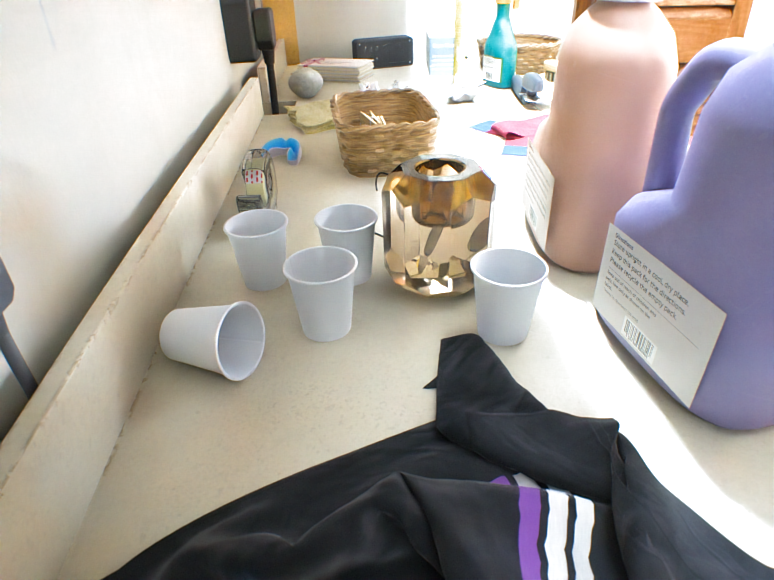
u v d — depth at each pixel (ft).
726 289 0.959
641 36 1.257
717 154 0.924
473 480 0.997
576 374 1.242
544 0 4.510
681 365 1.087
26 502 0.797
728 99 0.896
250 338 1.336
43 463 0.851
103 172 1.471
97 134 1.445
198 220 1.806
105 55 1.512
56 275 1.208
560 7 4.548
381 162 2.281
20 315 1.066
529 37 4.358
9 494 0.760
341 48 4.628
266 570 0.782
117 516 0.963
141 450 1.094
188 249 1.681
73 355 1.001
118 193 1.560
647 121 1.339
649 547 0.786
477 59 4.608
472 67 4.313
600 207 1.473
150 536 0.928
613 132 1.357
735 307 0.951
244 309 1.295
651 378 1.220
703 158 0.961
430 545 0.827
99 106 1.463
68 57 1.304
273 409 1.183
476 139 2.718
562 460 0.977
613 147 1.377
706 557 0.833
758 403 1.009
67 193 1.275
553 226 1.601
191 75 2.353
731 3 3.979
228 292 1.593
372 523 0.828
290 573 0.782
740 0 3.967
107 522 0.953
